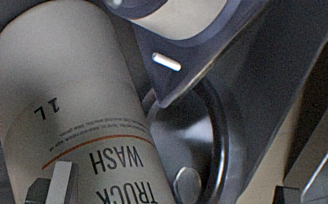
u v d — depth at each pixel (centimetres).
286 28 48.0
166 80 39.6
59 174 22.1
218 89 48.0
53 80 40.7
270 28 49.8
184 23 36.4
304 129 88.1
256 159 53.9
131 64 50.4
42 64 41.2
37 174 39.5
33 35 42.1
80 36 41.9
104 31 43.3
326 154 74.9
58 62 41.0
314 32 45.1
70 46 41.5
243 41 52.3
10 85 42.2
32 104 40.7
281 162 85.2
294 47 47.4
